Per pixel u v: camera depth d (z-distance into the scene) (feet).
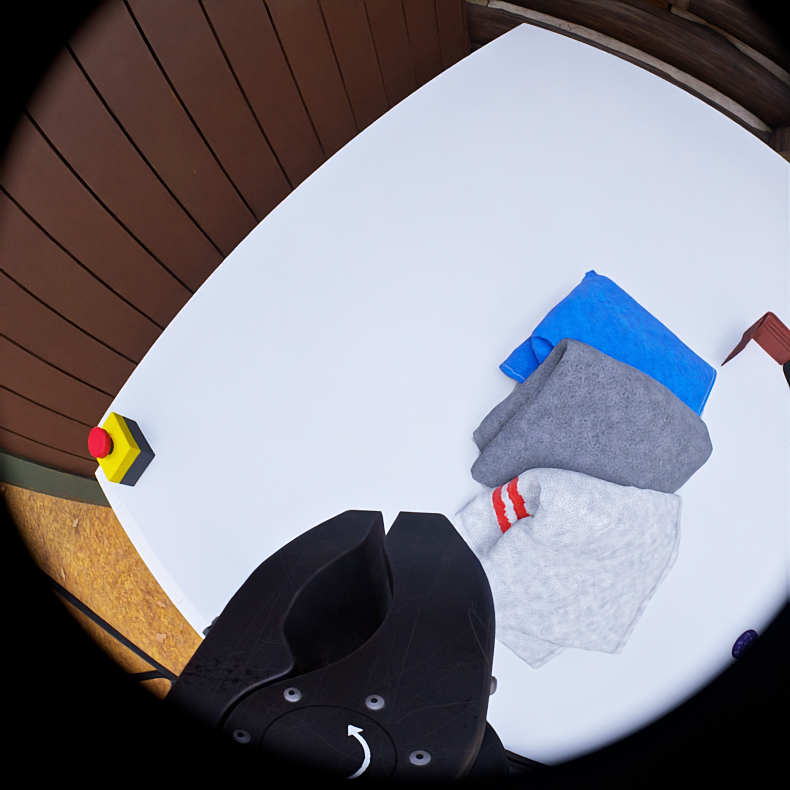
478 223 1.702
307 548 0.345
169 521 1.320
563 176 1.763
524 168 1.805
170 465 1.422
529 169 1.799
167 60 1.884
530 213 1.695
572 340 1.111
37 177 1.534
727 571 0.984
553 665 0.974
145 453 1.377
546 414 1.099
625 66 2.142
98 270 2.367
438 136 1.955
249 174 3.133
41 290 1.949
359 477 1.343
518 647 1.000
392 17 3.090
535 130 1.909
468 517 1.209
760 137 2.449
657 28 2.431
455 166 1.852
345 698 0.171
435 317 1.551
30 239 1.694
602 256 1.573
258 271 1.746
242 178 3.098
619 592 0.986
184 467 1.414
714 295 1.438
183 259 3.061
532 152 1.844
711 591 0.967
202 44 2.011
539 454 1.132
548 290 1.541
